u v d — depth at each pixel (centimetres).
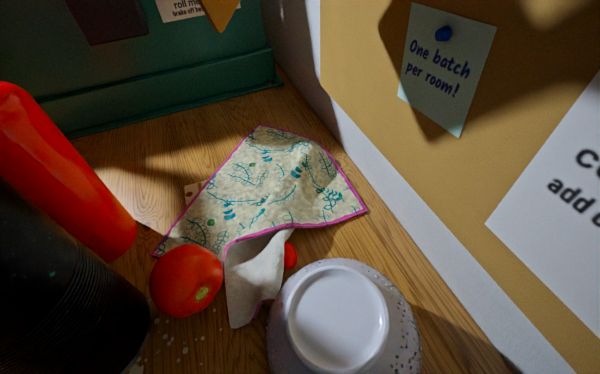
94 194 29.9
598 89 13.0
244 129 50.6
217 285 28.5
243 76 56.8
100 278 23.1
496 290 24.4
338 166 43.3
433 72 21.8
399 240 34.5
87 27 38.0
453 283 29.8
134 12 38.8
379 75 28.6
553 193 16.3
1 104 21.7
